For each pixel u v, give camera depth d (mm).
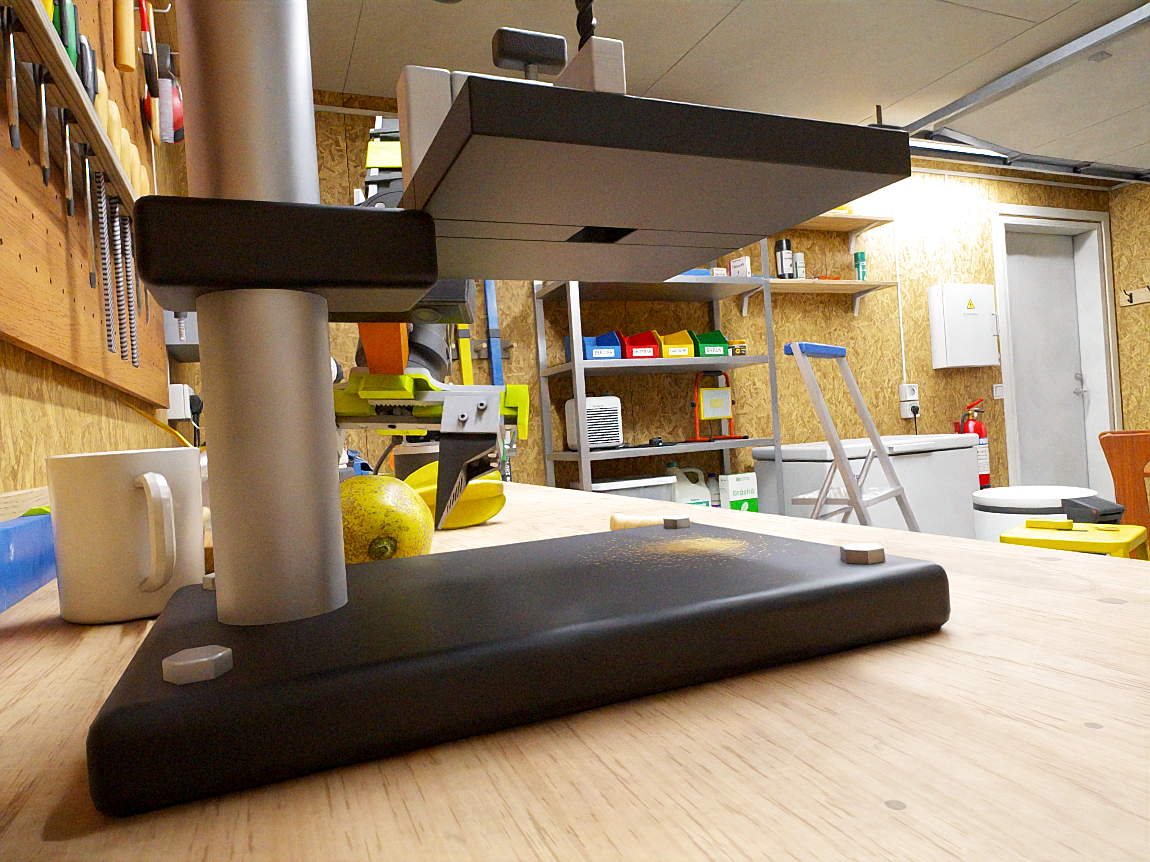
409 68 377
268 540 267
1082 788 170
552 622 241
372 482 438
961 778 178
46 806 196
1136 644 264
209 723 190
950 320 4048
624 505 848
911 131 3150
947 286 4045
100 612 405
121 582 408
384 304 314
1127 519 3298
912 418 4064
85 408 971
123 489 408
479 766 202
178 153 2662
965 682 239
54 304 741
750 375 3649
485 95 223
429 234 286
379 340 477
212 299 268
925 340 4116
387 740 207
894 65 3008
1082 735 196
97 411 1041
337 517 289
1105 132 3410
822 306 3836
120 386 1074
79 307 847
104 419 1084
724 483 3217
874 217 3702
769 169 271
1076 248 4854
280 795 193
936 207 4175
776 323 3718
